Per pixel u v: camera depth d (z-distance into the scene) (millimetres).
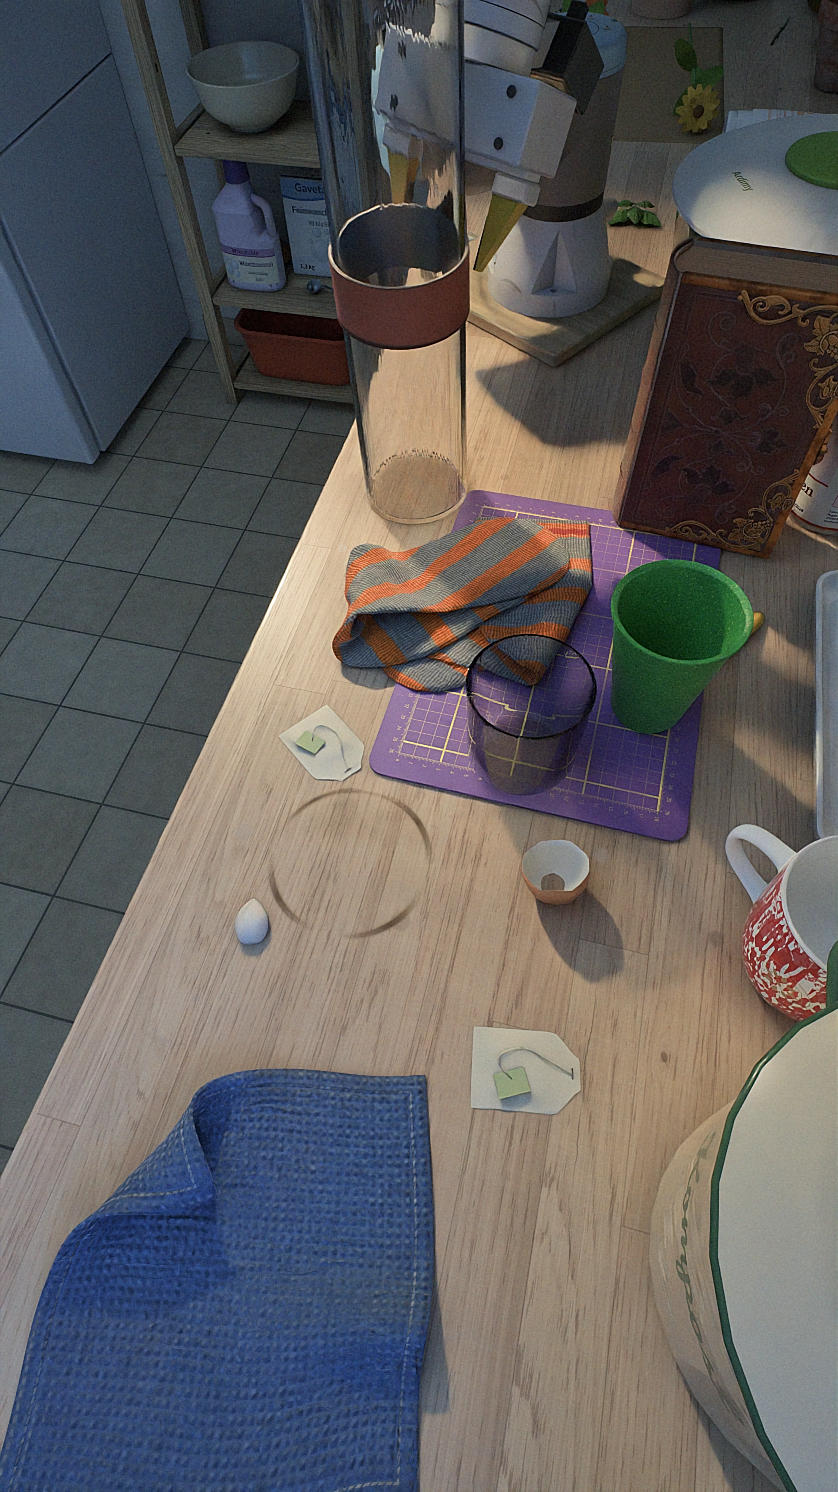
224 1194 423
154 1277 405
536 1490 360
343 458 738
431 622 607
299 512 2027
